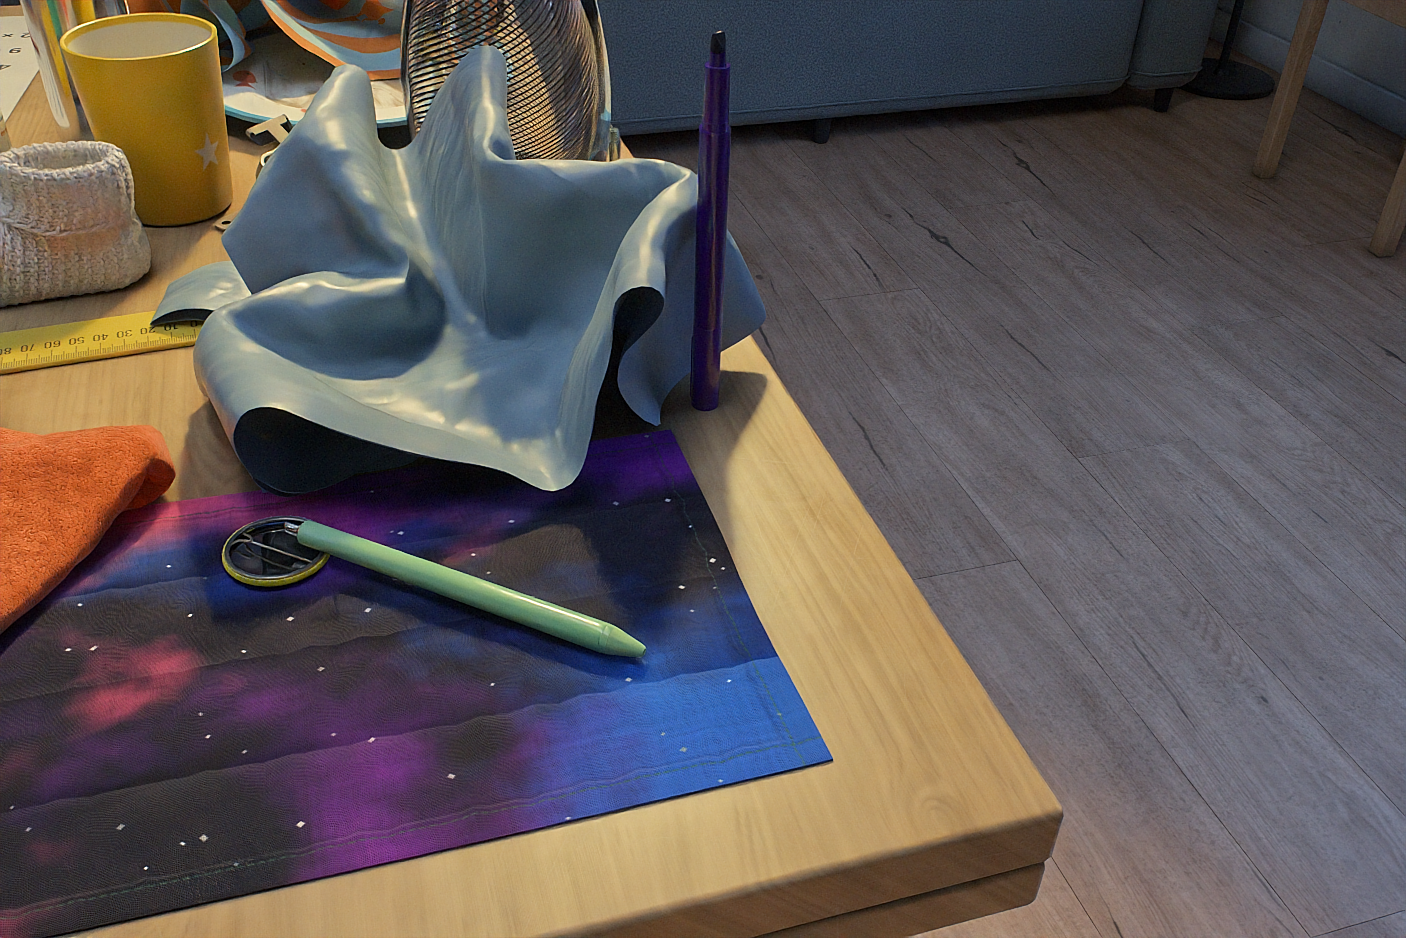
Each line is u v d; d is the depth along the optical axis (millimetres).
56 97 719
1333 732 1423
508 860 361
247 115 756
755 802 380
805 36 2562
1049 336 2118
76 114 722
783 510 495
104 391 547
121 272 612
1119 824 1311
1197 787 1354
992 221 2472
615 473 509
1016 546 1671
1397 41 2888
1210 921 1221
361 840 364
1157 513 1737
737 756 393
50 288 603
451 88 620
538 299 565
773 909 364
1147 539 1691
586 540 474
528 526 480
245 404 447
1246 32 3324
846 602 453
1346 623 1569
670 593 452
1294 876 1266
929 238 2403
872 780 388
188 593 444
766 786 385
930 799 383
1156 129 2893
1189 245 2413
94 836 362
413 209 640
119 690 407
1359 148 2838
